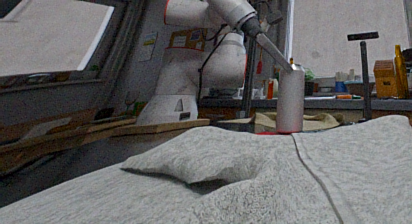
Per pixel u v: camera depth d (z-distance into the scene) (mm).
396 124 388
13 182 489
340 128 423
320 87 1893
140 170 301
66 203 284
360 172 248
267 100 1298
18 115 2652
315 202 188
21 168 554
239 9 641
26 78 2678
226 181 226
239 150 329
